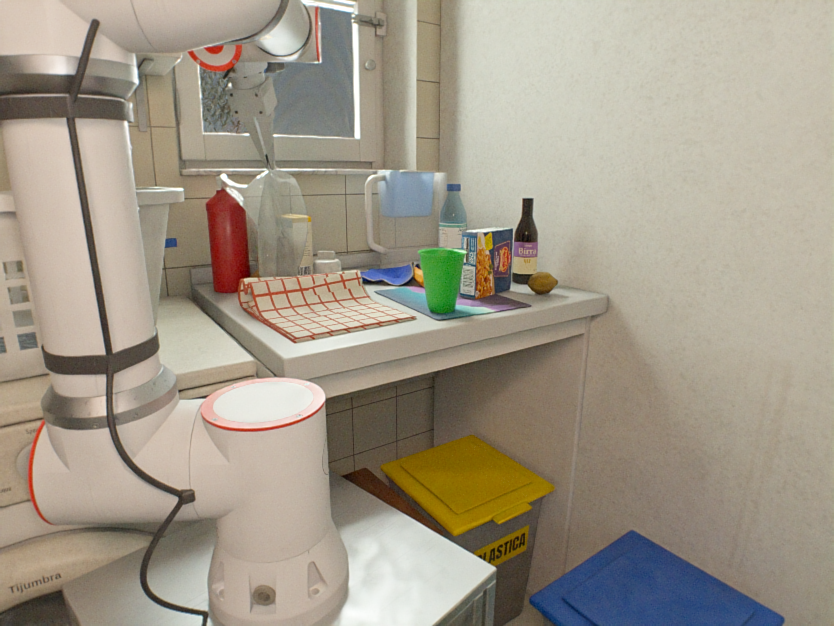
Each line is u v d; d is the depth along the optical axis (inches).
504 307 37.43
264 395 20.02
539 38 44.15
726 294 34.34
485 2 48.74
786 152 30.09
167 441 17.88
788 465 32.36
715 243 34.48
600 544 46.43
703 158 34.29
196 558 22.78
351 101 59.16
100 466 17.09
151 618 19.45
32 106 13.85
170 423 18.32
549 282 41.16
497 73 48.87
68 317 15.94
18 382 24.55
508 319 35.90
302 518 19.00
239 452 17.63
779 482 32.95
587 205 42.69
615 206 40.52
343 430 58.52
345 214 53.08
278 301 35.63
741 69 31.42
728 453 35.62
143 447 17.70
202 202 45.02
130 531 26.51
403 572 22.18
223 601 19.15
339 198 52.33
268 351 29.10
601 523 46.03
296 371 27.58
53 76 13.70
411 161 57.22
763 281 32.27
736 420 34.87
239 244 41.76
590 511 46.92
